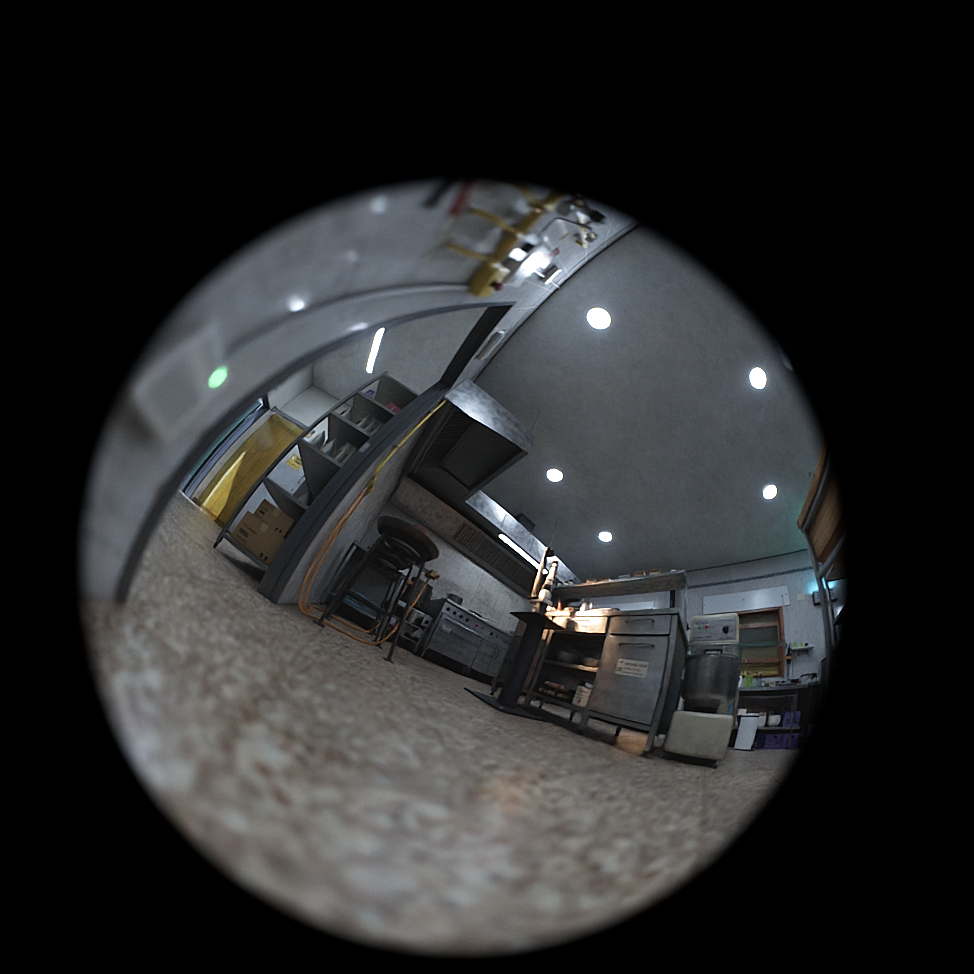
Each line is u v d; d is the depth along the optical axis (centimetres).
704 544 252.7
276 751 14.9
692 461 175.0
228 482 228.0
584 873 7.4
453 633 303.7
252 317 8.3
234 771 8.1
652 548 338.6
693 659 84.0
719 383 80.3
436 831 14.4
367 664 90.0
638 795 27.4
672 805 18.6
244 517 98.5
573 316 119.6
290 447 112.1
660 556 341.3
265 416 251.3
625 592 194.0
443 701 90.1
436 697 92.2
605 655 128.5
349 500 127.0
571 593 249.3
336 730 27.9
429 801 20.2
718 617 84.2
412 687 90.6
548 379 199.7
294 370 23.1
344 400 133.0
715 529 217.6
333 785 15.5
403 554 164.9
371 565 323.9
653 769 47.9
